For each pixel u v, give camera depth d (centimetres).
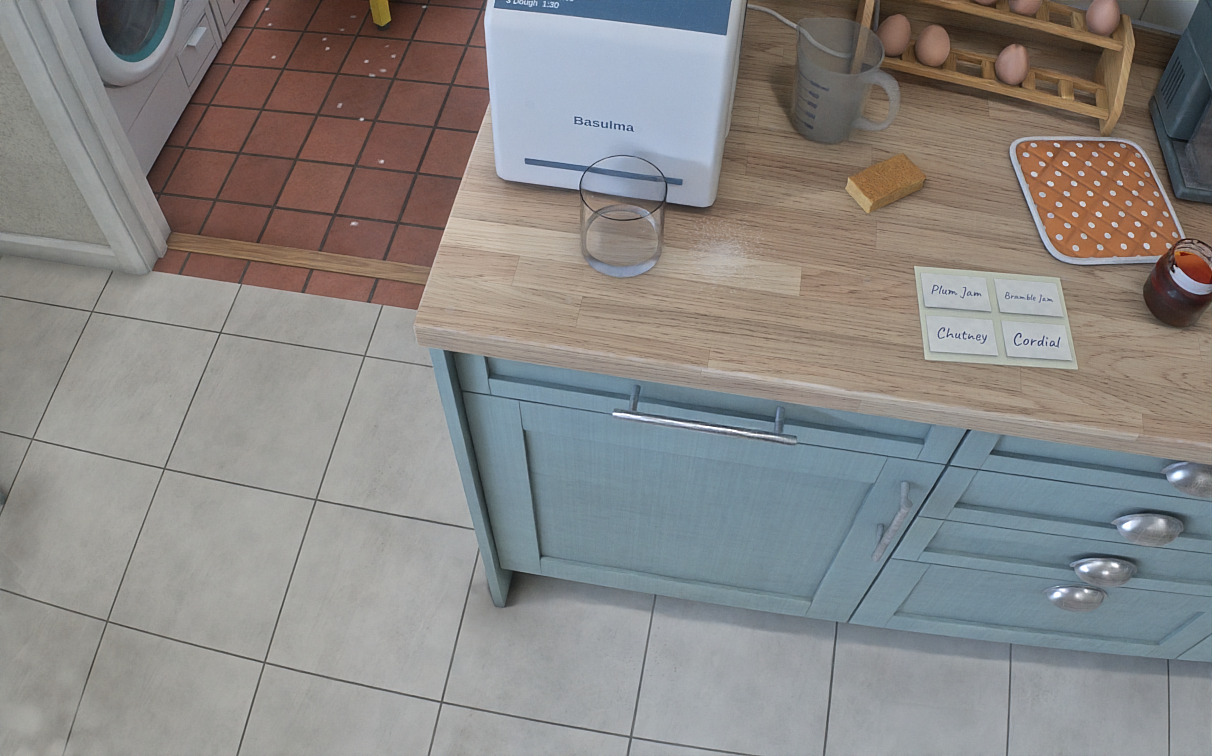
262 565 187.5
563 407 123.1
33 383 208.1
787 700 175.0
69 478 196.1
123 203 207.5
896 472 122.3
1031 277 110.4
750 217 114.5
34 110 183.0
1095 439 101.9
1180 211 116.5
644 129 105.1
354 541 190.5
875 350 105.2
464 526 192.5
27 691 171.9
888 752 169.7
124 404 205.6
